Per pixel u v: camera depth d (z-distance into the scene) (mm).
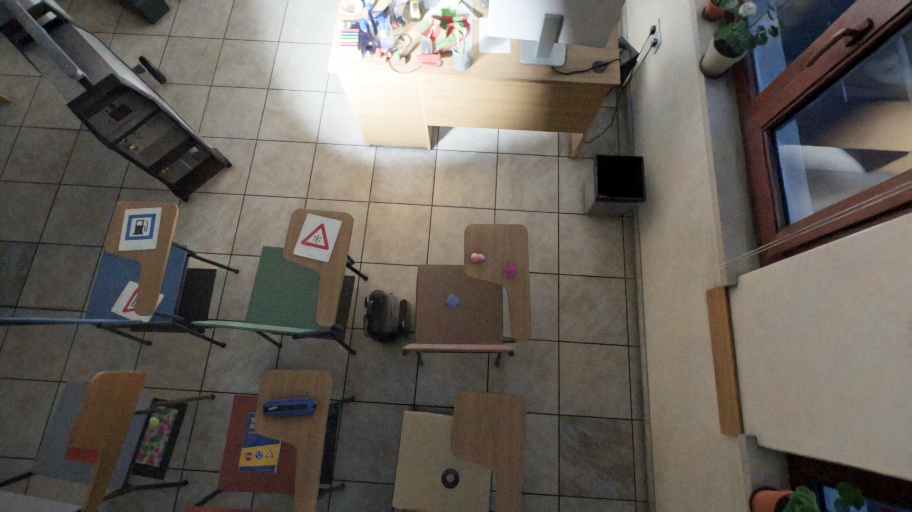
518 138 2699
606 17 1719
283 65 2856
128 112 1962
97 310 1933
